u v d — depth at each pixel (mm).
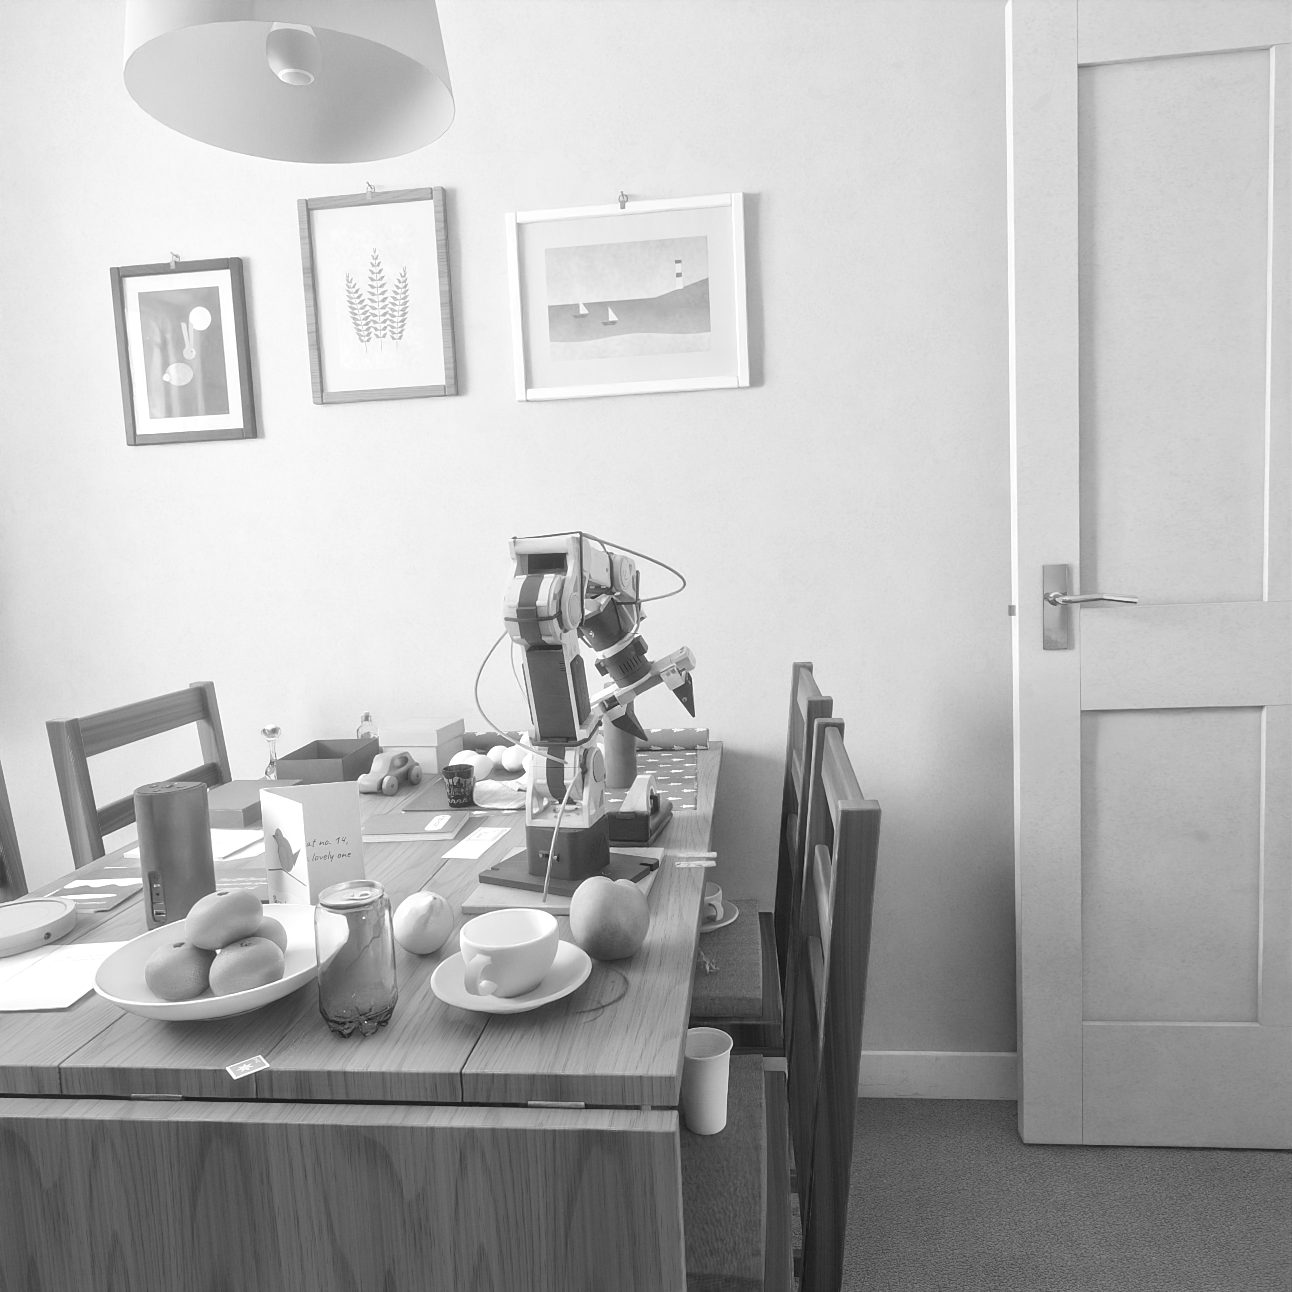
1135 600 1612
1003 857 1902
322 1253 750
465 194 1888
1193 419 1644
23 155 1976
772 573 1896
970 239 1796
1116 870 1733
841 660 1898
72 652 2074
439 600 1975
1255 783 1692
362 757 1725
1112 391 1654
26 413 2031
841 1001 838
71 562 2053
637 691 1312
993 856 1904
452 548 1961
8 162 1981
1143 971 1745
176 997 867
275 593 2011
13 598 2076
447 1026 823
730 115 1820
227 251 1950
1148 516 1667
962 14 1759
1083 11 1588
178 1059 790
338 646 2008
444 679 1990
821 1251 863
